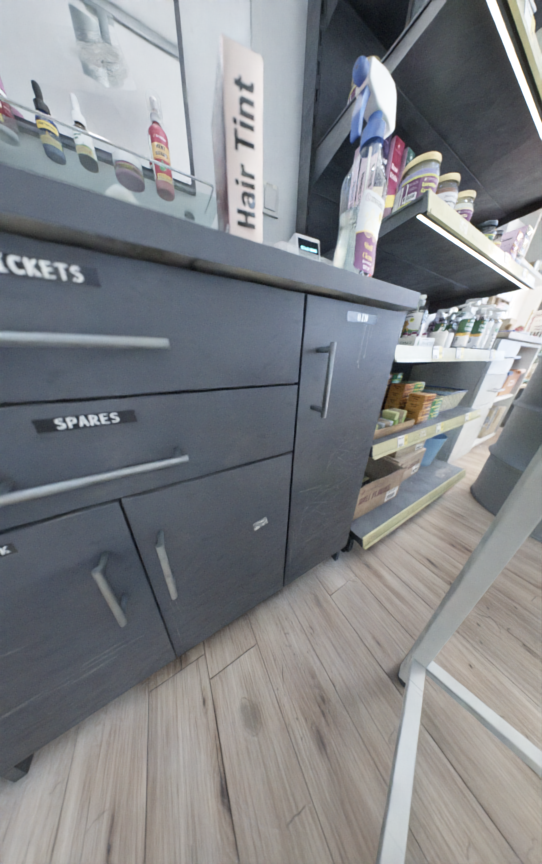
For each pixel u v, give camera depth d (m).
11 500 0.175
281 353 0.301
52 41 0.384
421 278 0.802
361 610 0.602
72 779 0.360
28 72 0.383
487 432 1.671
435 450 1.103
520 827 0.325
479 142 0.569
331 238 0.712
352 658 0.506
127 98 0.449
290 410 0.349
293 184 0.687
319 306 0.305
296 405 0.359
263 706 0.436
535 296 2.100
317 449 0.426
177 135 0.505
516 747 0.326
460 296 1.026
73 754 0.382
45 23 0.375
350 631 0.556
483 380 1.046
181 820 0.329
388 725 0.414
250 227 0.225
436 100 0.476
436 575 0.701
